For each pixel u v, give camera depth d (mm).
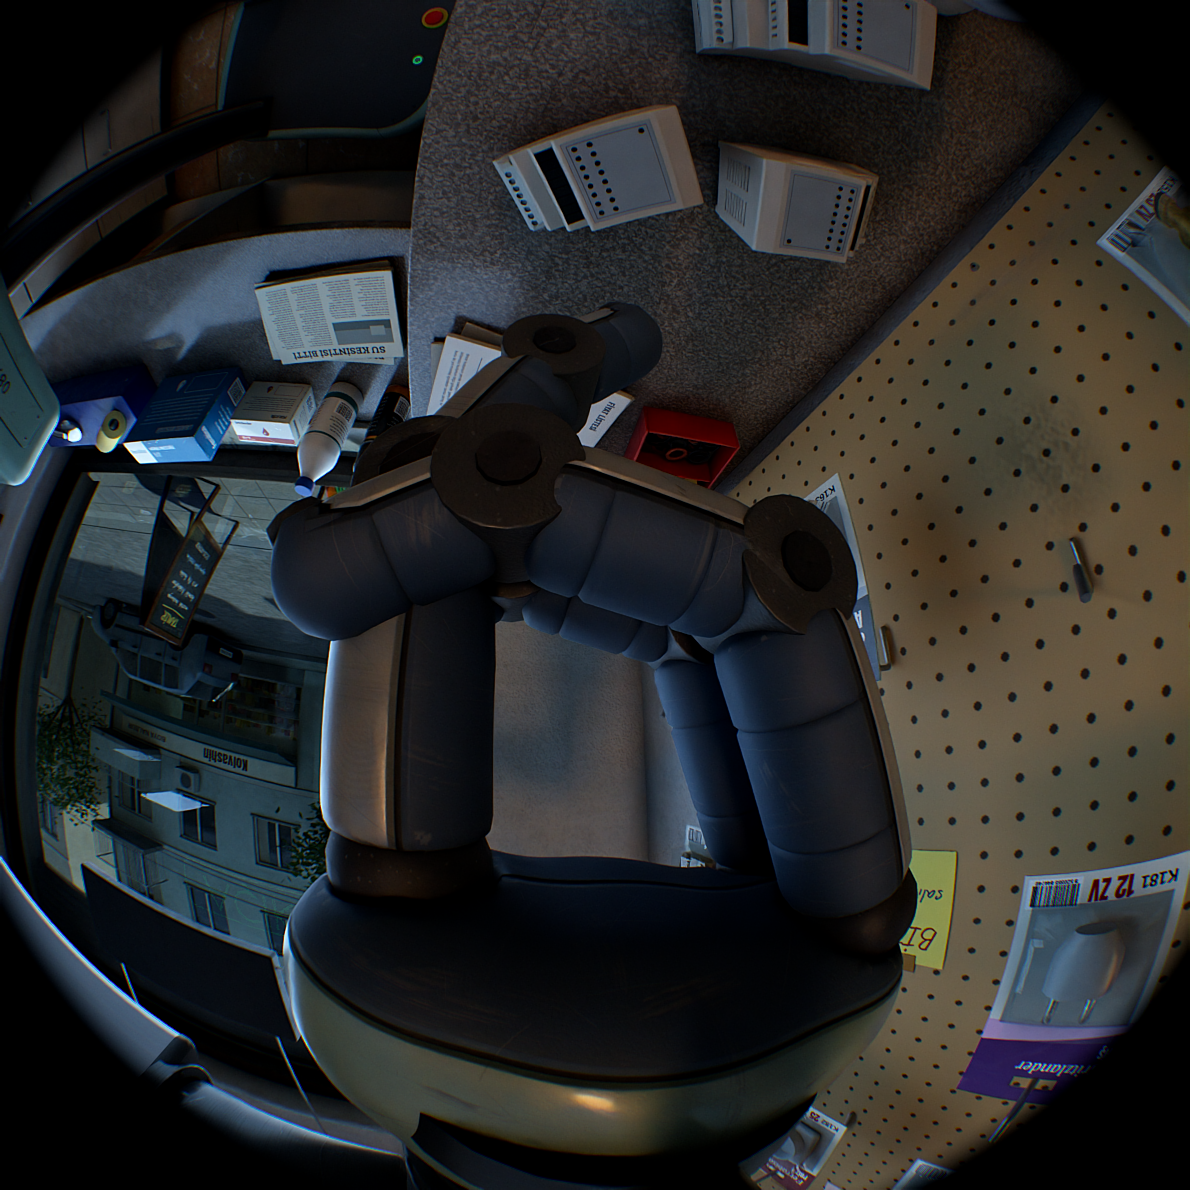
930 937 125
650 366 75
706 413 370
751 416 371
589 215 134
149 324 292
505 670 631
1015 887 91
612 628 60
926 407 213
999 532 163
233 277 318
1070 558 114
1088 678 95
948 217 134
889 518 250
